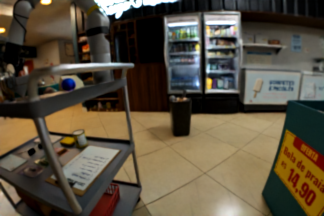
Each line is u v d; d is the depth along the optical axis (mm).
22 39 478
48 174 524
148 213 830
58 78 5740
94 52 547
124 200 785
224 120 2306
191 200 912
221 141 1670
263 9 1950
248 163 1212
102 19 516
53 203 363
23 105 242
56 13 2909
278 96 2285
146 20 2569
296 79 2107
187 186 1048
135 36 2592
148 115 2815
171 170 1253
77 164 602
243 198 854
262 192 843
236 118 2347
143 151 1591
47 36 4496
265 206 748
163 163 1362
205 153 1466
